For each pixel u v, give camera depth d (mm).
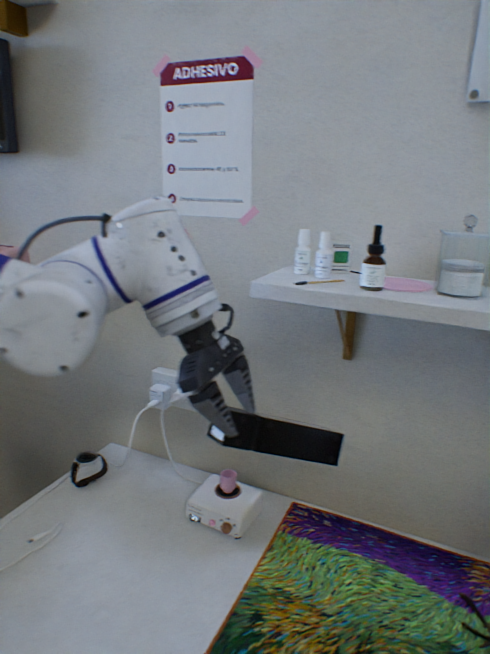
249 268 915
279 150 836
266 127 836
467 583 797
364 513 940
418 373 831
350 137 783
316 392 920
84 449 1229
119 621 706
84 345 478
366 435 899
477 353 783
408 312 637
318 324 885
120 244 608
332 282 735
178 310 618
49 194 1073
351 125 778
